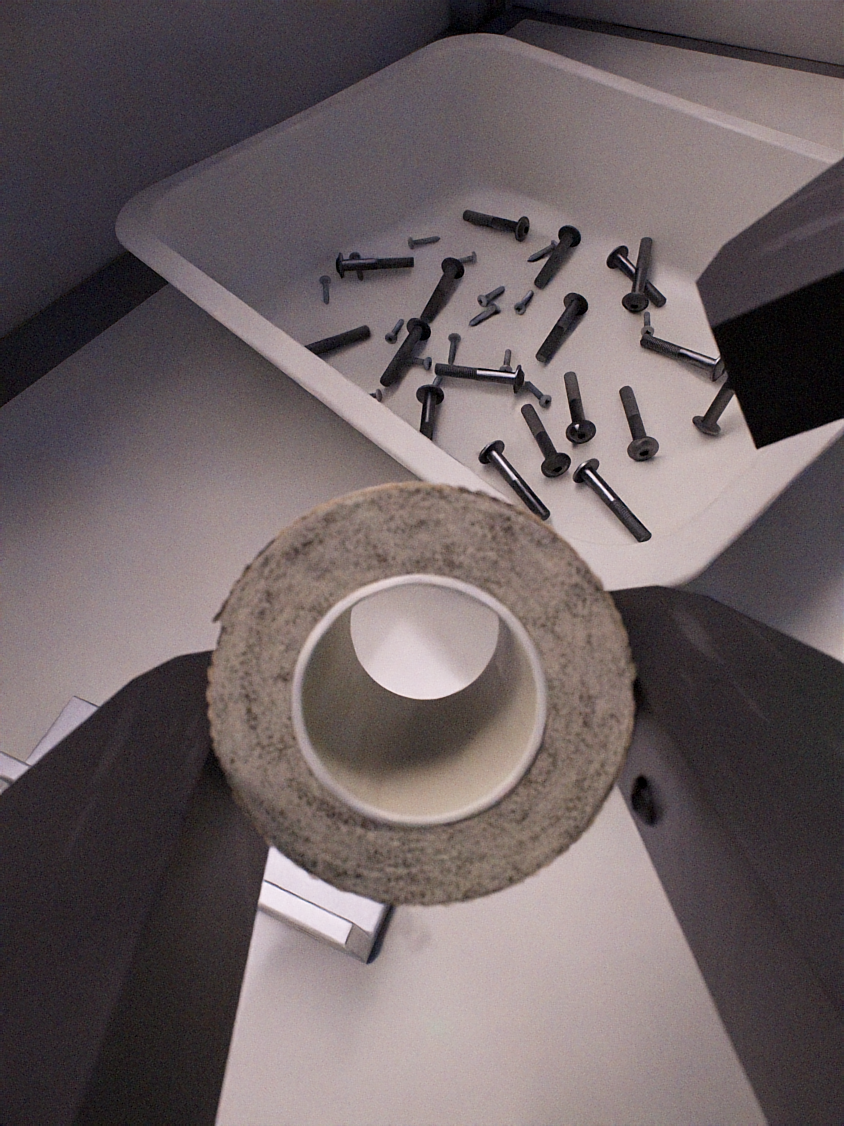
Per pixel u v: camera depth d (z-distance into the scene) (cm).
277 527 36.0
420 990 24.5
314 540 8.3
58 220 46.3
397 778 9.6
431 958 25.0
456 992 24.3
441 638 31.8
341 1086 23.2
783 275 9.2
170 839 7.2
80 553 36.2
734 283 9.6
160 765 8.3
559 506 34.9
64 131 44.2
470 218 48.1
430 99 46.7
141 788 8.0
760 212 38.4
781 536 33.1
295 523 8.3
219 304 33.5
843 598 31.1
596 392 38.9
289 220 44.1
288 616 8.4
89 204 47.4
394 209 48.0
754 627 9.3
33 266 46.3
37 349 45.7
